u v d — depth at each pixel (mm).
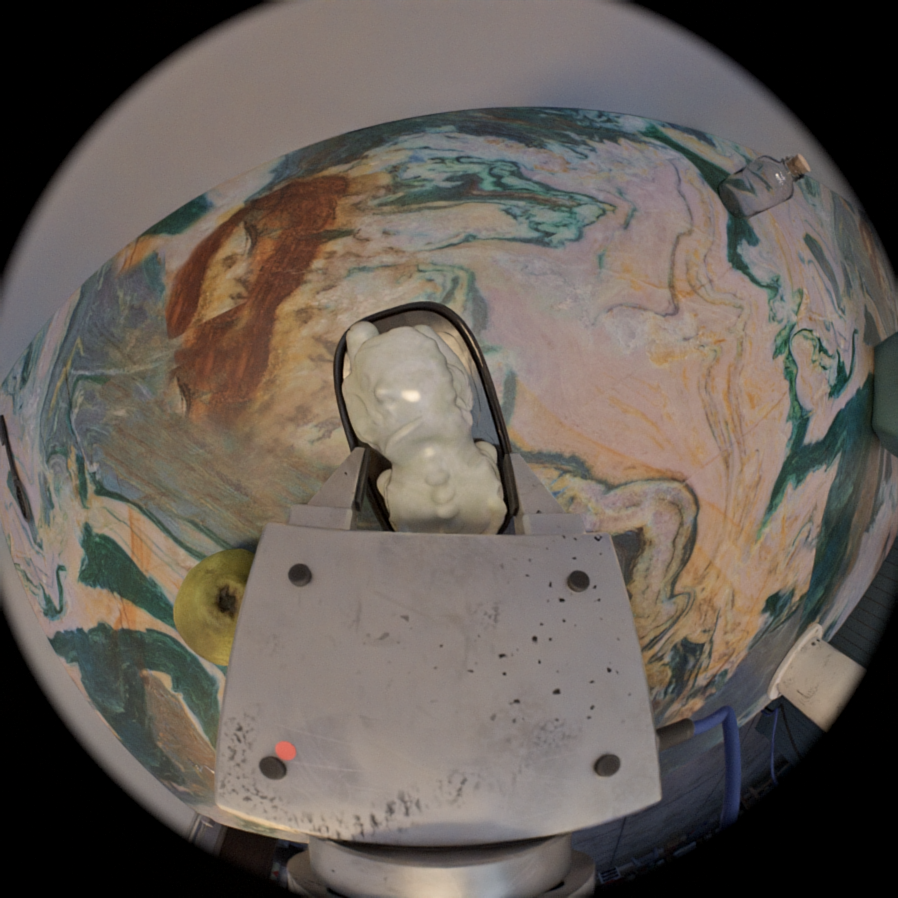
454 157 178
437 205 182
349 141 172
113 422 180
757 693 258
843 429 224
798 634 252
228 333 182
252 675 62
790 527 226
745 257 196
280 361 186
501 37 101
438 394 119
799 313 205
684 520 213
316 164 173
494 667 70
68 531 183
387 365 116
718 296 198
